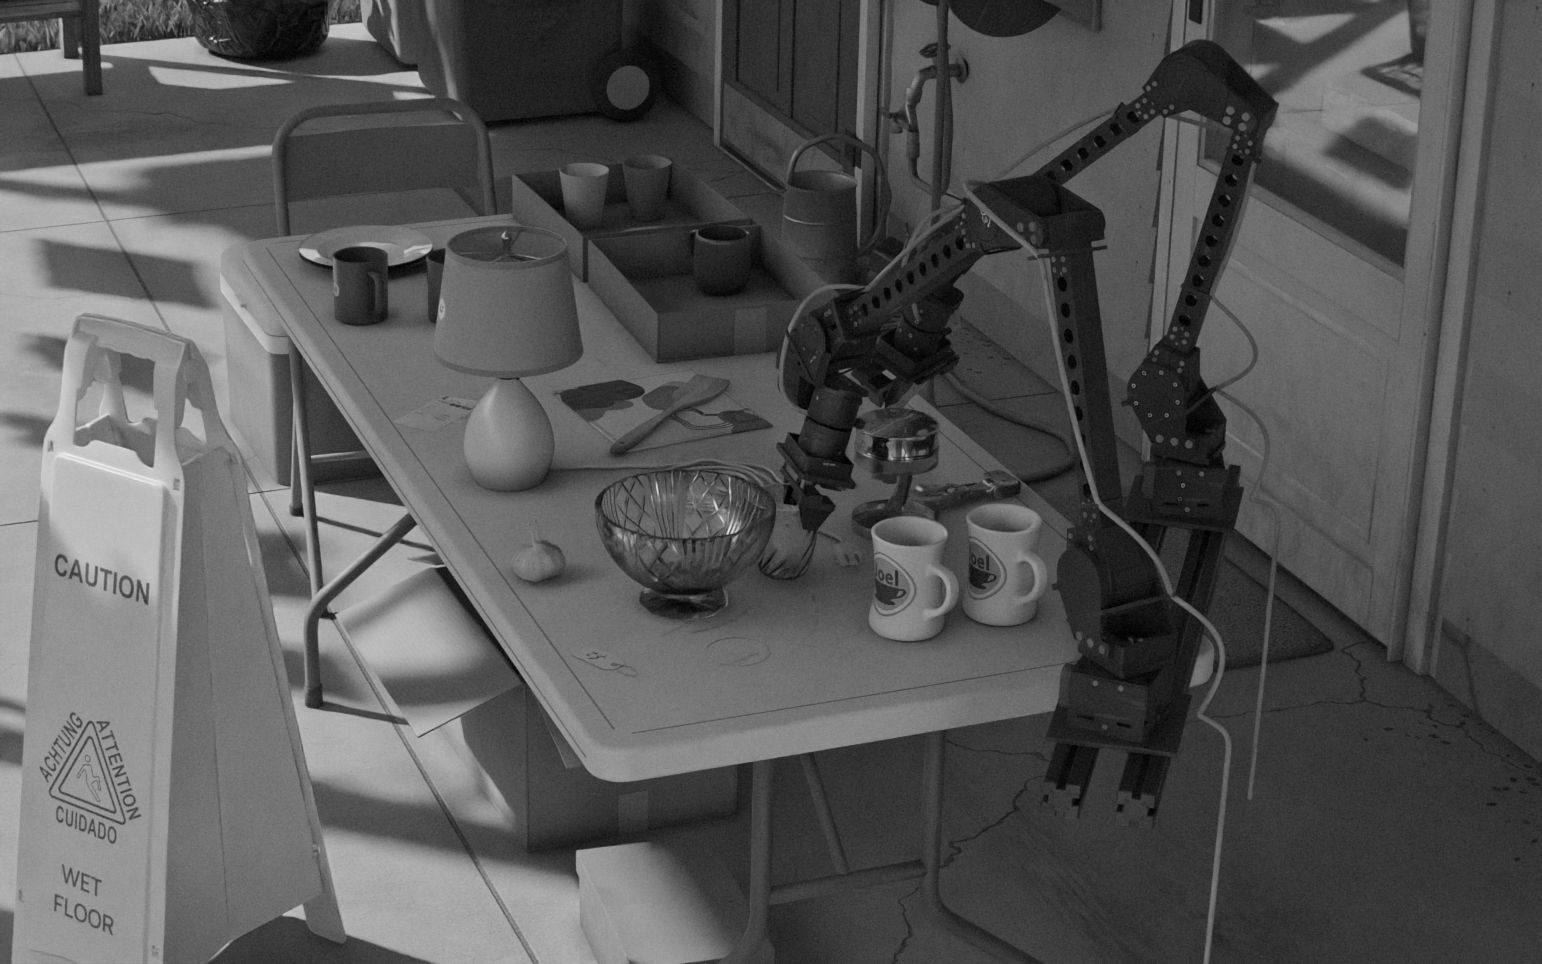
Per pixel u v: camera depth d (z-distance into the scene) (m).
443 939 4.134
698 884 4.062
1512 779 4.637
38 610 3.771
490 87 7.876
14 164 7.562
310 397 5.566
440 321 3.659
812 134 7.170
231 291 5.741
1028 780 4.612
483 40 7.810
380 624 4.515
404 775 4.576
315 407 5.579
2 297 6.597
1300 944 4.170
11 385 6.087
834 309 3.360
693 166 7.634
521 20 7.827
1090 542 3.036
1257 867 4.372
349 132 5.245
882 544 3.326
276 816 3.943
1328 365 5.118
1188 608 3.058
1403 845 4.438
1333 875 4.352
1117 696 3.035
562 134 7.885
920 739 4.732
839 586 3.499
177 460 3.606
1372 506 5.036
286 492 5.596
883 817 4.493
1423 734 4.779
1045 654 3.342
